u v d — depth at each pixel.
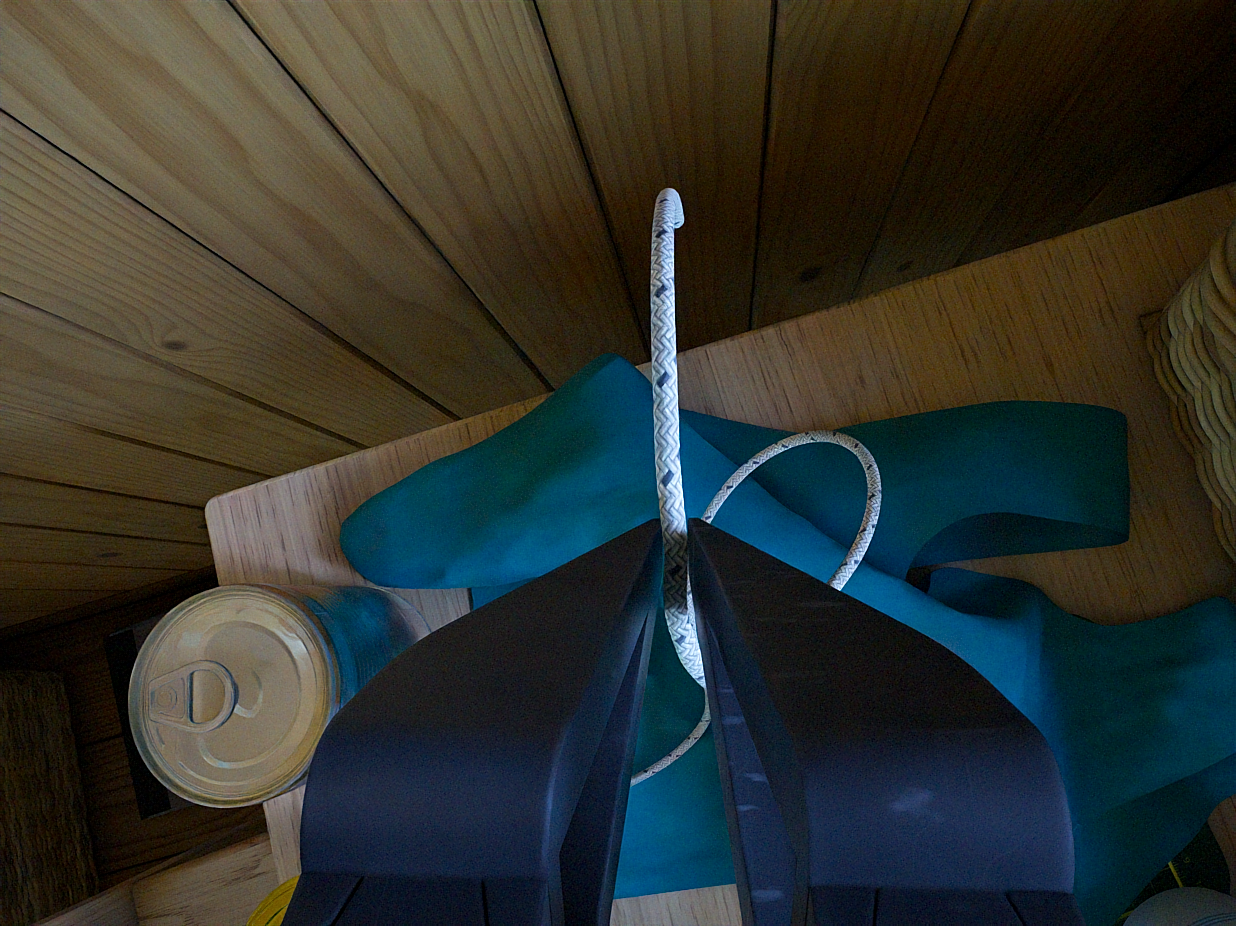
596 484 0.350
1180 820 0.361
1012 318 0.404
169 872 0.721
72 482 0.681
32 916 1.050
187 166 0.353
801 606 0.101
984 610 0.369
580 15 0.332
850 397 0.407
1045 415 0.370
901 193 0.584
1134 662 0.373
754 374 0.414
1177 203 0.403
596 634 0.094
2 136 0.310
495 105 0.371
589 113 0.395
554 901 0.073
